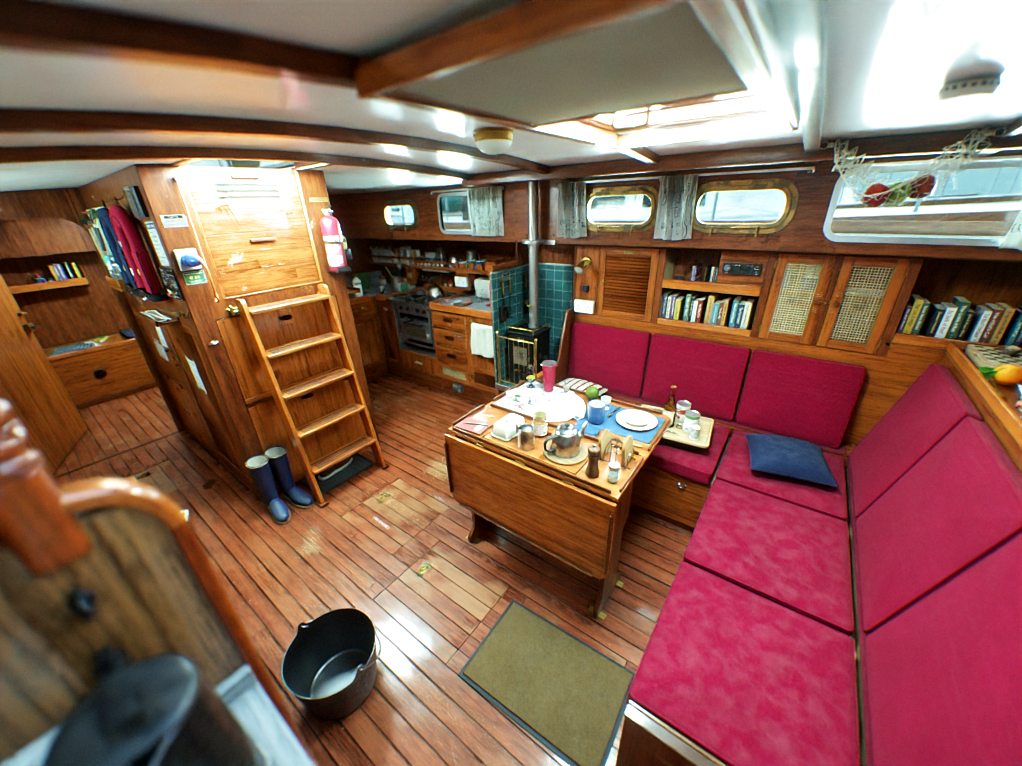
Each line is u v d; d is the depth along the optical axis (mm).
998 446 1129
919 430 1484
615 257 2525
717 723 1003
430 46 526
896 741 868
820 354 2047
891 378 1905
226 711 522
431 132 1353
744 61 530
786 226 1848
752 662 1125
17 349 2825
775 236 1888
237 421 2272
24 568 454
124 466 2915
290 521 2340
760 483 1853
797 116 994
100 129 807
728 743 967
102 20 407
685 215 2061
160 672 478
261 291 2218
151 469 2871
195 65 499
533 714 1397
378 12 482
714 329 2318
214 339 2084
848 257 1841
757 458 1899
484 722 1389
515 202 2682
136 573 547
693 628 1229
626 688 1462
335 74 608
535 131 999
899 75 834
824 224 1759
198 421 2909
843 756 932
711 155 1677
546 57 527
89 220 2574
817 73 712
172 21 450
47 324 3905
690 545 1544
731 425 2331
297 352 2464
